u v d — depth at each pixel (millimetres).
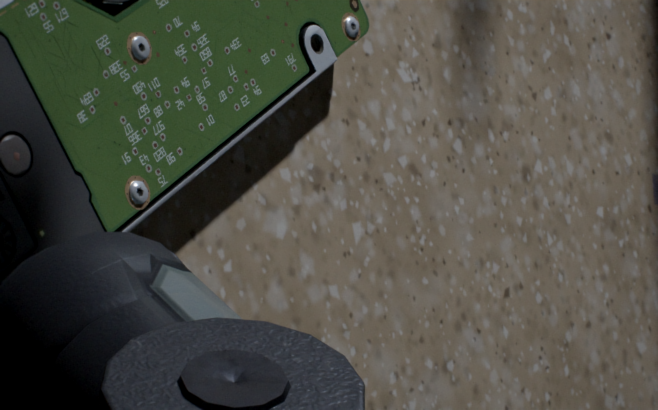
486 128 308
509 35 318
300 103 273
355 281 276
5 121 221
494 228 305
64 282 145
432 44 300
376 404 275
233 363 134
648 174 345
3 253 218
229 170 259
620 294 331
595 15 340
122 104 236
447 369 290
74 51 231
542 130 321
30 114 224
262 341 138
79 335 140
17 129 222
